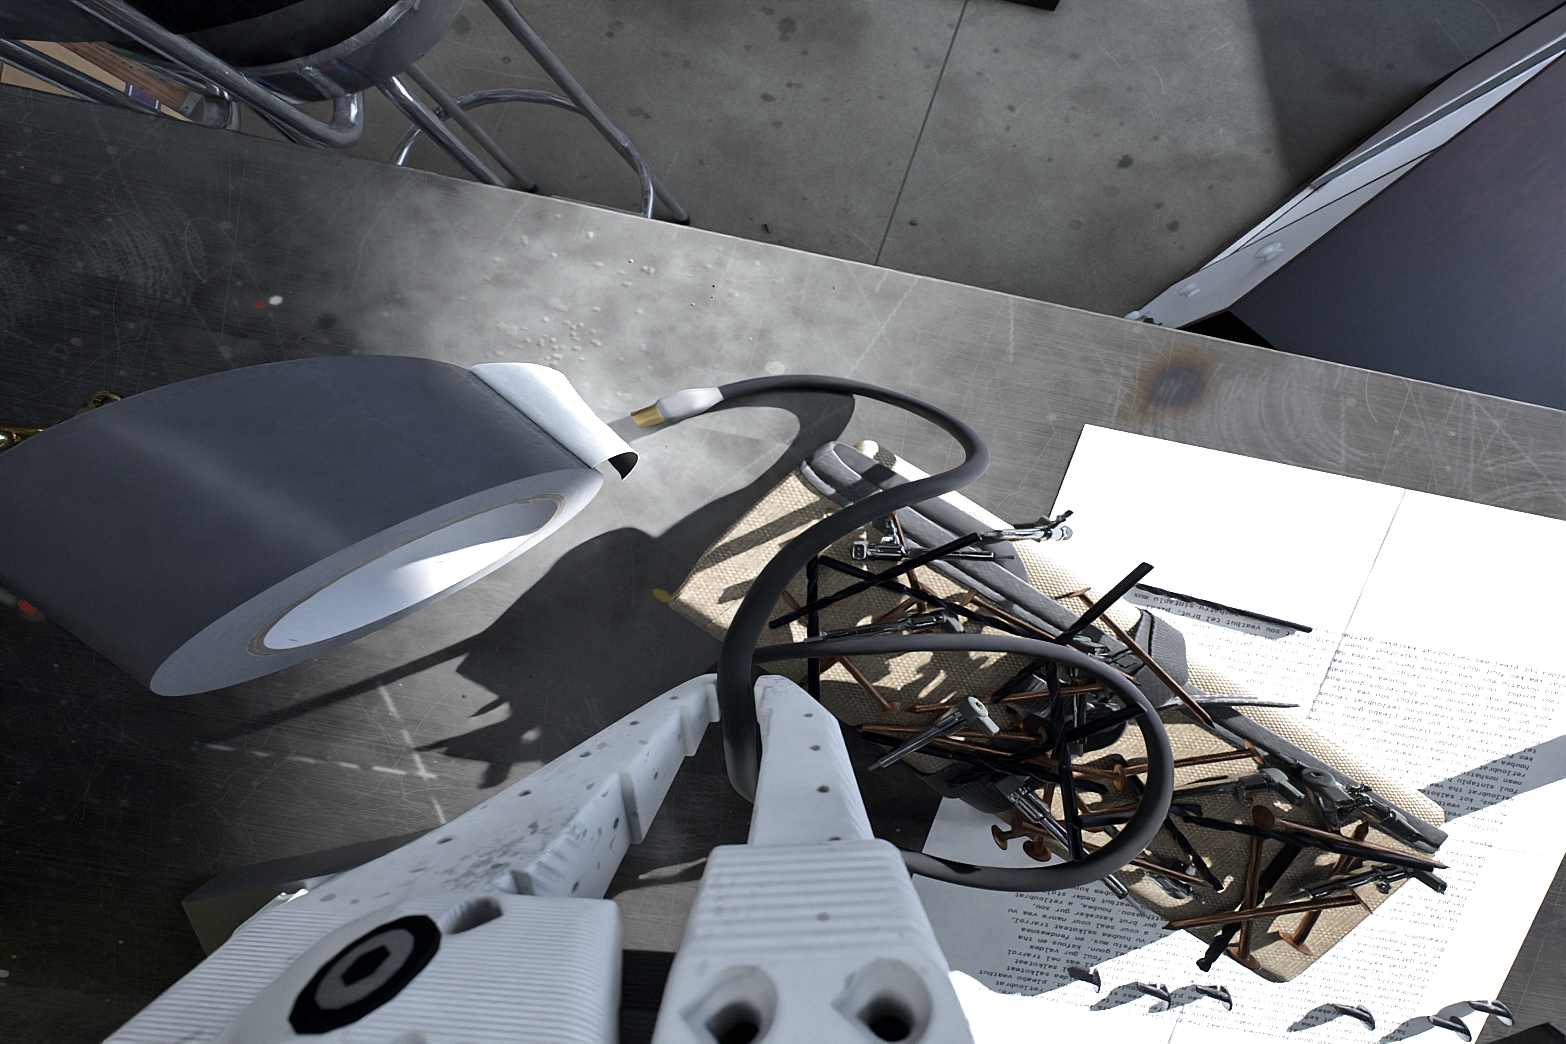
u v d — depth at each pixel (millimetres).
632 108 1080
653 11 1066
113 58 938
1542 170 624
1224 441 203
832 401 198
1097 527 204
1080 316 198
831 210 1105
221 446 92
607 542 201
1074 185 1112
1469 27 1103
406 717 204
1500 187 625
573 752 80
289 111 393
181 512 89
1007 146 1102
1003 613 166
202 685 114
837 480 168
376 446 104
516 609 202
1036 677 167
